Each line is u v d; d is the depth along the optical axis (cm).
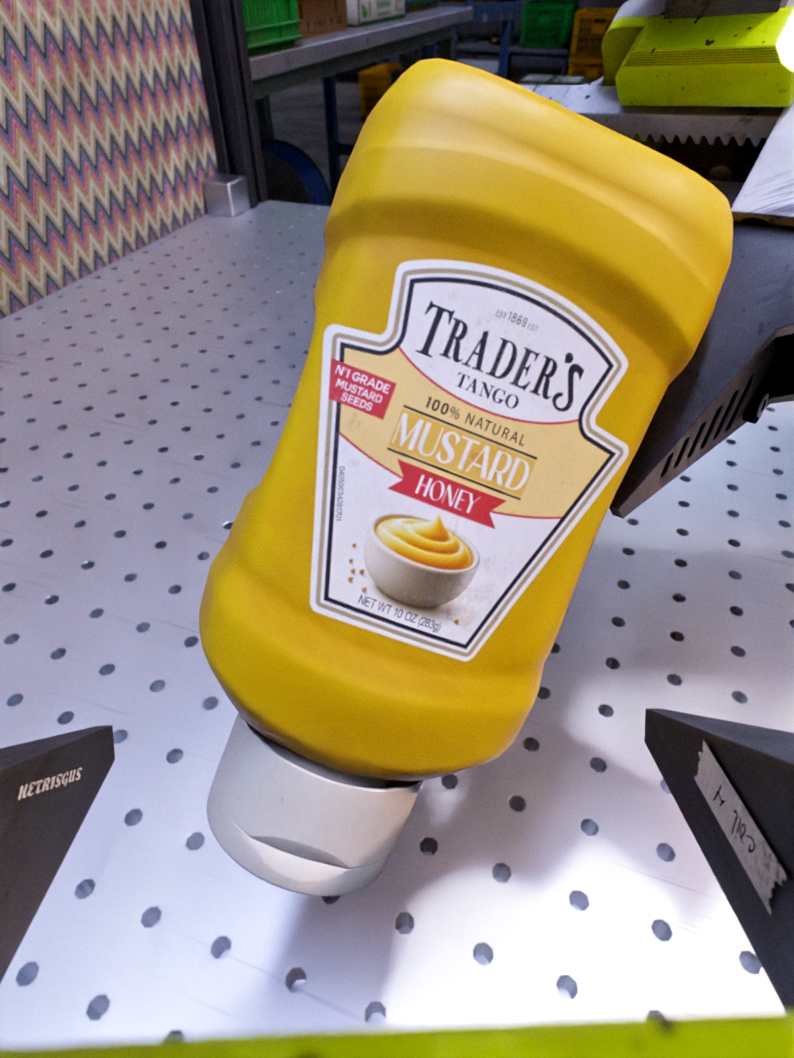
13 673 28.2
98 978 19.8
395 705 11.6
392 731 11.8
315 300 11.8
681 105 14.4
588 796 24.0
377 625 11.6
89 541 34.5
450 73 10.4
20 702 27.8
